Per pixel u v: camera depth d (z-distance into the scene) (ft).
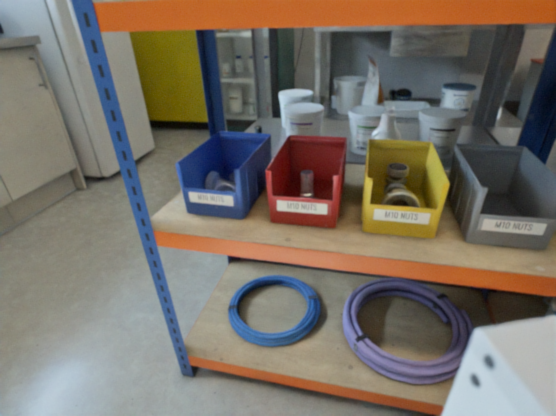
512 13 1.407
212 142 3.020
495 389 0.792
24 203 6.146
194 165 2.751
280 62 8.694
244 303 3.822
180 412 3.124
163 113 10.496
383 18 1.521
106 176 7.410
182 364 3.340
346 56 10.017
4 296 4.487
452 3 1.436
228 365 3.179
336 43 9.903
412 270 2.169
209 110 3.472
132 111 7.907
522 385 0.712
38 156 6.092
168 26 1.750
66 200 6.806
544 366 0.745
